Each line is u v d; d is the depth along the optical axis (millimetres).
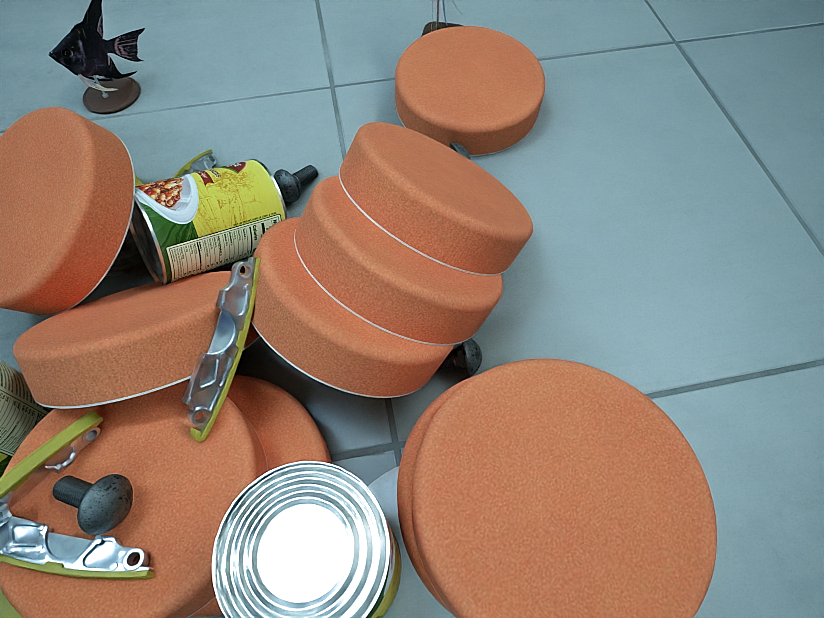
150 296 378
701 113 562
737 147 537
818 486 374
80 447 315
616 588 243
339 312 324
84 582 283
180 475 311
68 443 304
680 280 459
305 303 315
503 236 360
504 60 543
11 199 382
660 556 250
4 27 646
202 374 315
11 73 603
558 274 463
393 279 316
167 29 641
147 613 276
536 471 271
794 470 380
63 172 361
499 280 387
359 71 599
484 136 510
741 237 482
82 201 348
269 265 327
